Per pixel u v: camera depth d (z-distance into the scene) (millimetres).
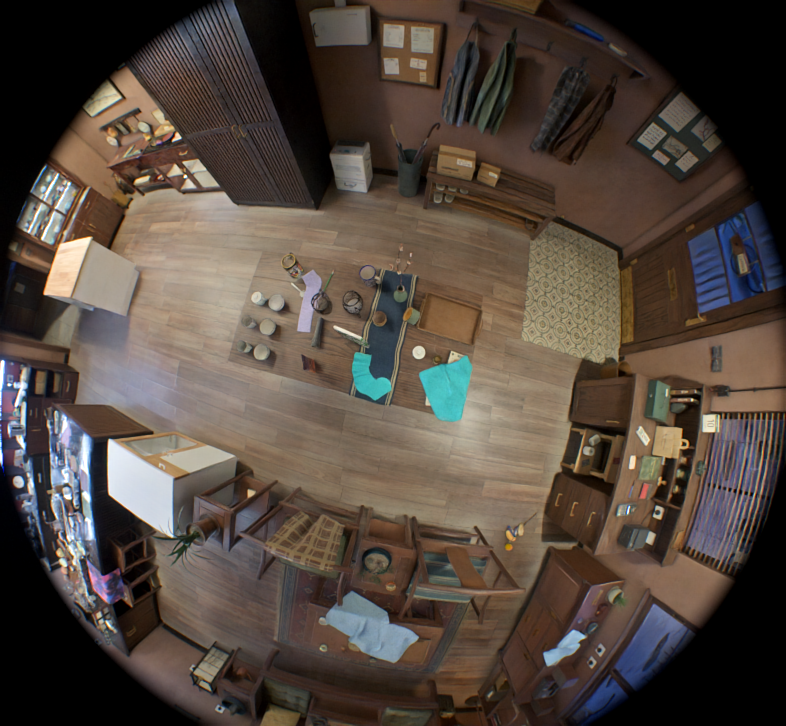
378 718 1302
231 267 2301
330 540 1373
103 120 1164
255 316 1490
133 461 1249
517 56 898
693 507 987
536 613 1689
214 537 1296
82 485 1256
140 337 2239
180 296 2278
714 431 950
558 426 2149
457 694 1805
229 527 1323
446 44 951
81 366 2208
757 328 702
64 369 1965
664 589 895
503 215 2224
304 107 1421
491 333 2230
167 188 2446
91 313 2280
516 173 1919
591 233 2261
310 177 1972
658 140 936
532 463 2119
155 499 1226
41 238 1255
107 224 2144
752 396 717
